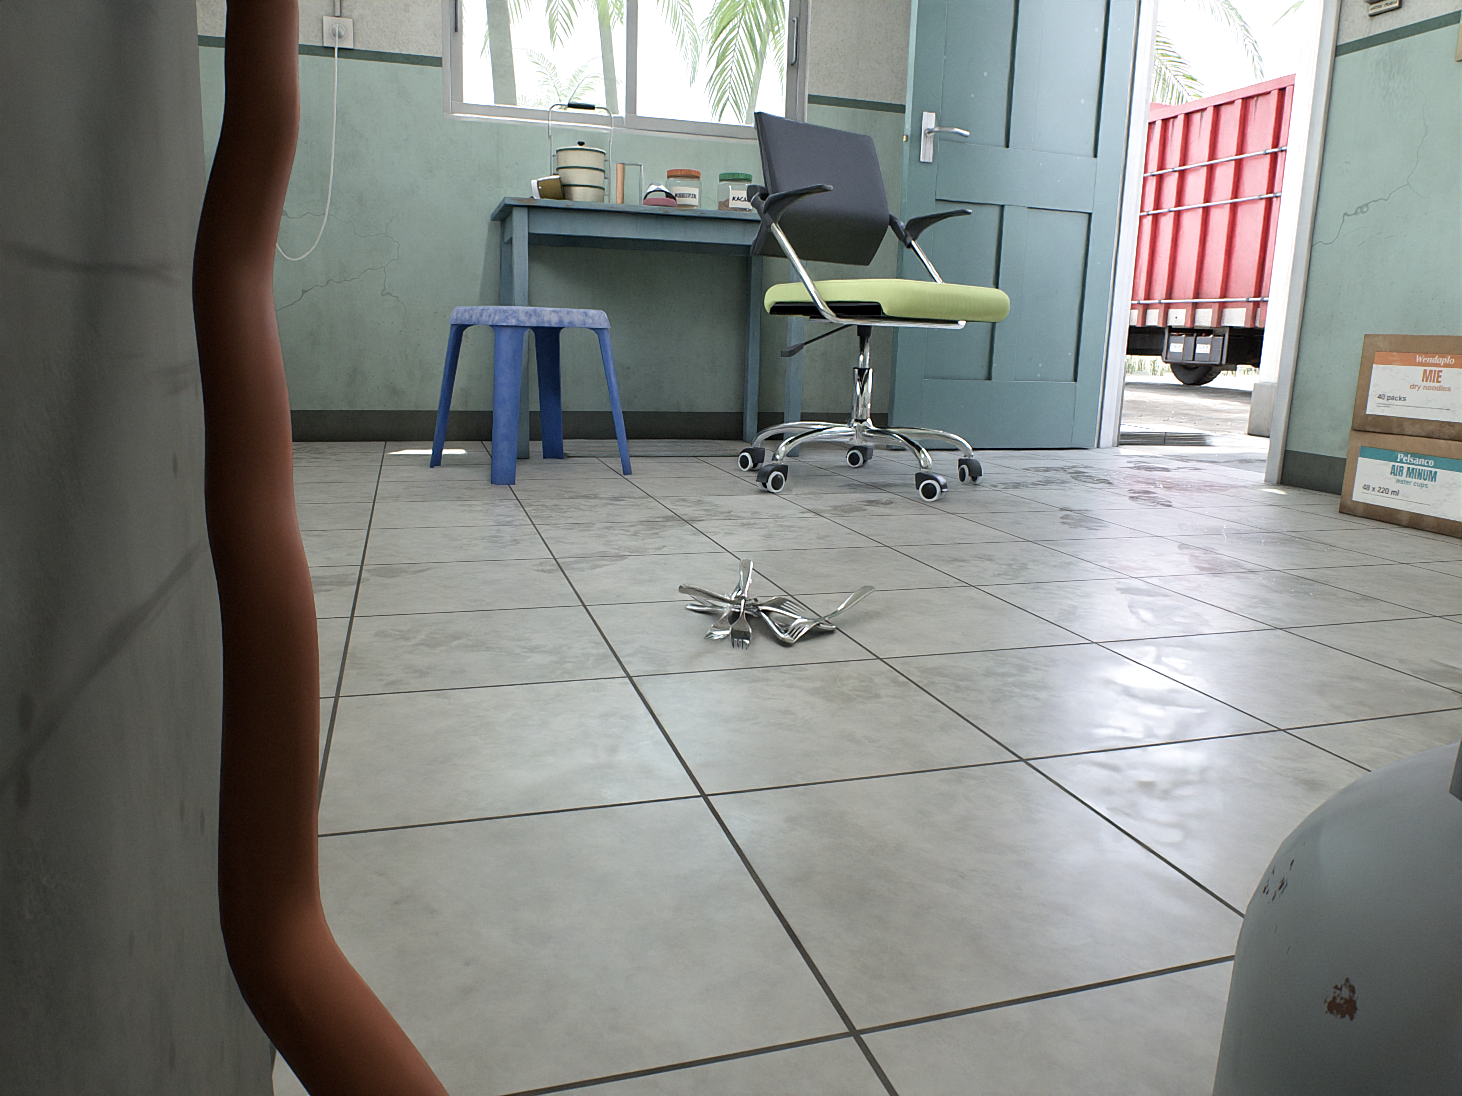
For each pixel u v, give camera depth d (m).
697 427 3.558
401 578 1.505
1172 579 1.649
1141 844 0.765
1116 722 1.014
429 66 3.076
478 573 1.550
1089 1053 0.536
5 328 0.132
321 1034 0.136
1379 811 0.250
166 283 0.223
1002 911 0.670
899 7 3.467
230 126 0.192
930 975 0.600
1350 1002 0.208
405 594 1.417
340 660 1.131
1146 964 0.615
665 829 0.769
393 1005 0.558
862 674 1.138
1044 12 3.283
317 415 3.184
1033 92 3.312
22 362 0.138
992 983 0.594
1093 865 0.733
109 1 0.182
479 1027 0.543
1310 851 0.256
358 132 3.055
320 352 3.150
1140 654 1.241
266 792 0.148
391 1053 0.136
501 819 0.777
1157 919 0.664
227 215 0.187
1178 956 0.624
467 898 0.667
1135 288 9.008
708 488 2.468
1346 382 2.664
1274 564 1.789
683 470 2.776
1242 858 0.747
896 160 3.575
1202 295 8.239
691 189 3.171
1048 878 0.713
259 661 0.152
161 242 0.219
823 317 2.459
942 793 0.844
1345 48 2.621
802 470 2.850
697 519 2.054
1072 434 3.631
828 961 0.611
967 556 1.779
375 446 3.118
